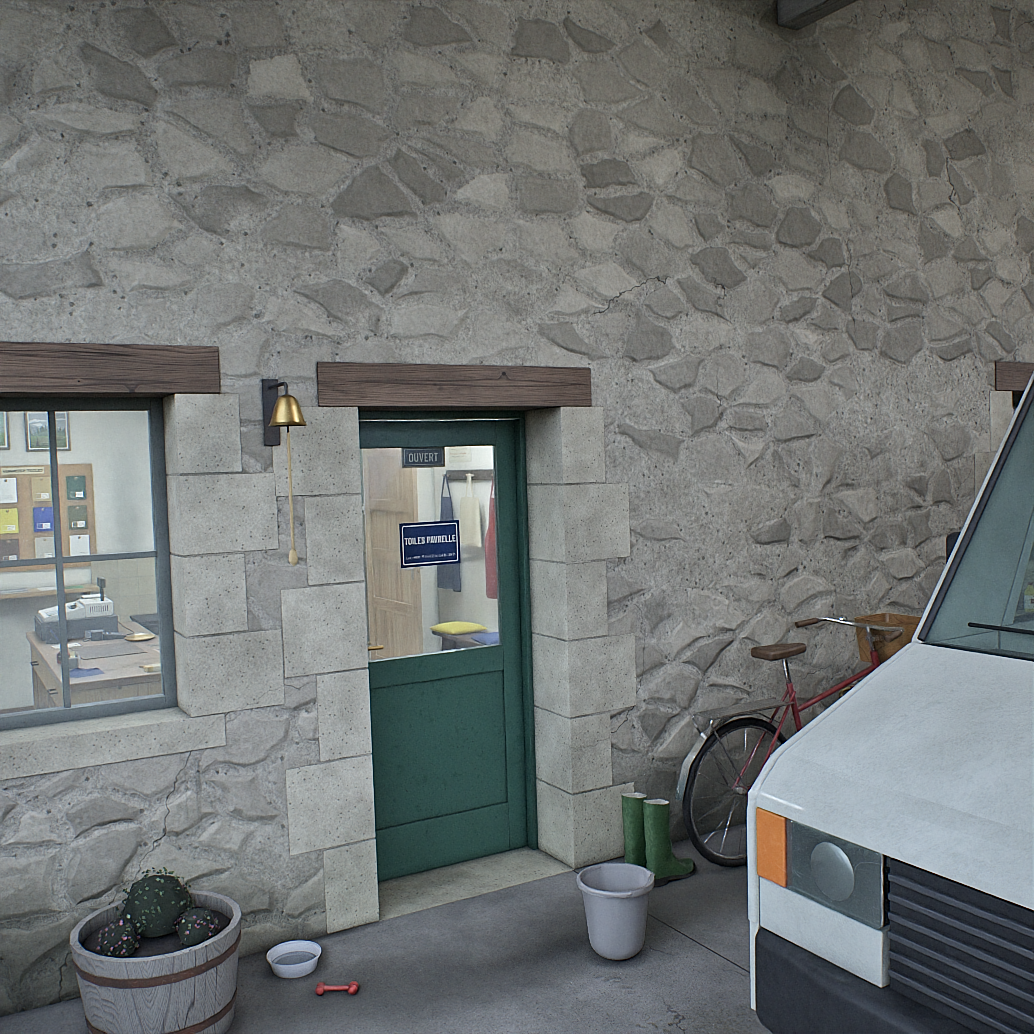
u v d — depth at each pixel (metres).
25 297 3.495
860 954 2.401
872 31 5.528
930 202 5.793
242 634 3.901
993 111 6.062
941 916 2.196
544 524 4.757
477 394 4.370
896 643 5.000
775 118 5.187
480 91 4.346
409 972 3.776
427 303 4.251
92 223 3.596
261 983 3.720
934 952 2.217
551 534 4.709
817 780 2.565
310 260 3.997
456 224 4.308
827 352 5.411
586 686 4.696
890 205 5.627
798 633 5.359
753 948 2.722
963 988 2.155
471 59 4.321
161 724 3.757
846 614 5.535
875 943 2.360
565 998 3.556
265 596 3.945
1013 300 6.195
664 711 4.930
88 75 3.573
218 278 3.822
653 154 4.809
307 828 4.050
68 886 3.613
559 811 4.775
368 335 4.126
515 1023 3.404
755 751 4.743
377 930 4.132
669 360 4.887
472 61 4.324
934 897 2.210
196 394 3.791
